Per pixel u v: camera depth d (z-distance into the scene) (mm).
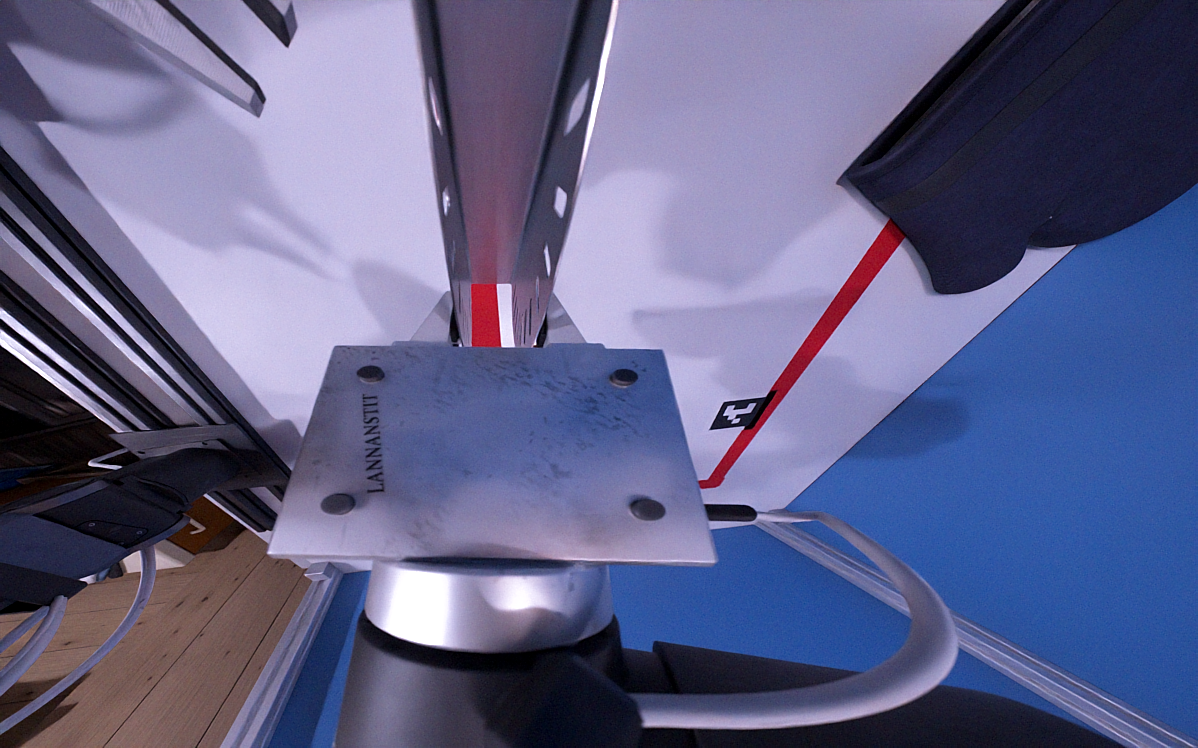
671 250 259
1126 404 293
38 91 165
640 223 243
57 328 239
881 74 199
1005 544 378
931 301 326
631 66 184
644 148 211
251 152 190
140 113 174
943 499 421
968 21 187
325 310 260
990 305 339
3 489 1011
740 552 606
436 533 51
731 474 525
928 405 417
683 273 274
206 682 589
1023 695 357
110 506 213
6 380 806
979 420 378
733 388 382
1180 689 295
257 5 52
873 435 480
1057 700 344
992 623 401
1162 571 293
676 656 51
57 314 239
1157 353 276
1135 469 295
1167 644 297
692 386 371
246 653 640
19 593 169
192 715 536
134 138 181
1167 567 290
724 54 185
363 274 245
